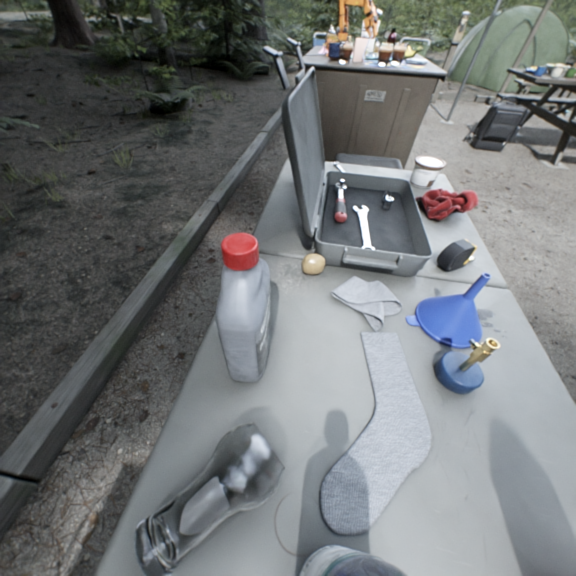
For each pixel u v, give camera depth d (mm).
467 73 3743
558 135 3917
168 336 1308
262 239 650
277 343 449
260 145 2957
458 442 353
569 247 1952
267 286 331
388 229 647
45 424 919
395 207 723
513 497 315
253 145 2887
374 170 964
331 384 402
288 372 413
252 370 364
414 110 1517
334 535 286
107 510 853
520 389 408
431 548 282
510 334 479
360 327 478
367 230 628
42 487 887
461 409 383
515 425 371
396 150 1682
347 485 313
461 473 329
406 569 270
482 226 2110
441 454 343
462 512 303
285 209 752
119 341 1180
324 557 209
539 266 1787
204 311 1424
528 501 312
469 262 617
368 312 486
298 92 493
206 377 403
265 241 645
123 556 270
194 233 1731
